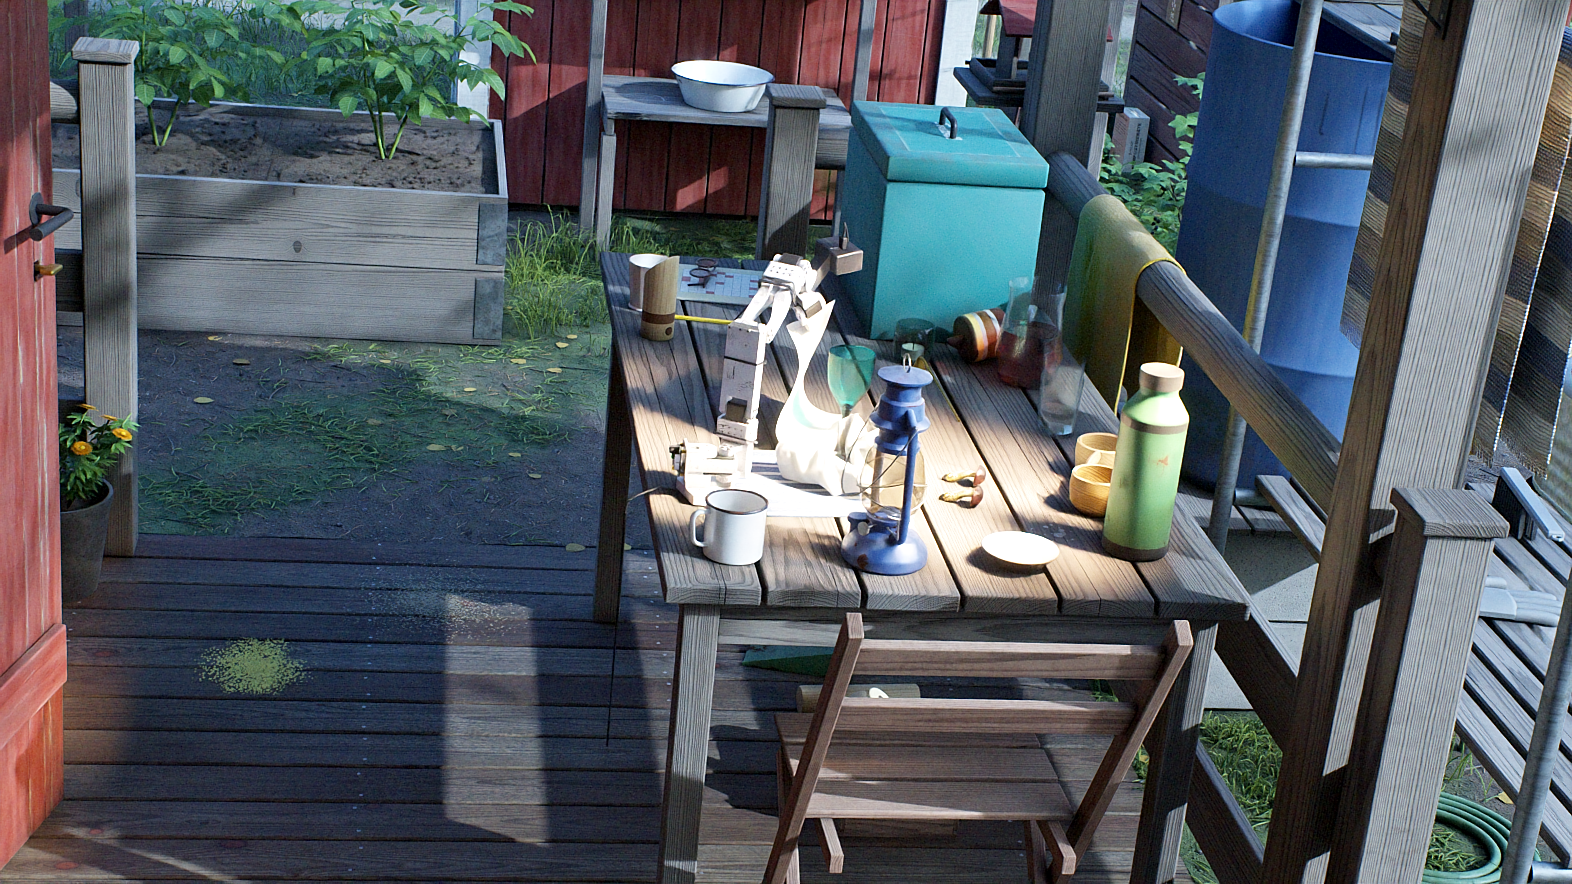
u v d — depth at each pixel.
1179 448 3.408
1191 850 4.226
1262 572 4.631
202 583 4.866
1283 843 3.326
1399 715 3.034
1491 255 2.969
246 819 4.038
